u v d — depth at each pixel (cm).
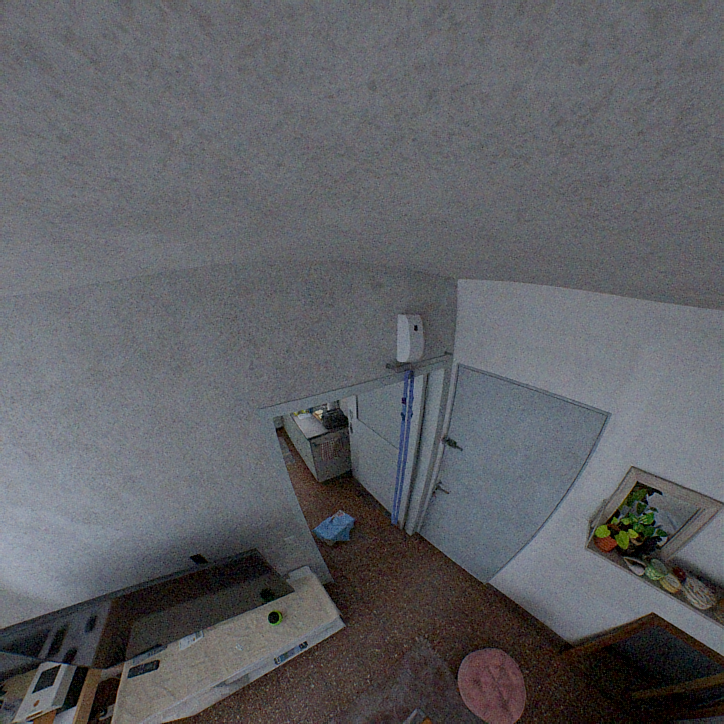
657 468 37.5
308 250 51.9
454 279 115.6
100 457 31.5
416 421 151.7
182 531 51.9
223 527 64.5
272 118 7.3
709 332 22.9
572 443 73.0
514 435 102.5
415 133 9.8
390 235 40.6
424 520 180.5
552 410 82.6
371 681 55.0
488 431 117.3
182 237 22.6
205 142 7.5
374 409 197.0
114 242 14.7
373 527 202.9
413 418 153.8
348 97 6.5
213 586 44.7
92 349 28.3
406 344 94.2
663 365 37.0
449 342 125.9
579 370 69.2
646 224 10.0
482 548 122.1
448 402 141.3
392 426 179.3
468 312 117.0
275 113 6.9
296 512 87.9
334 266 72.4
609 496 53.6
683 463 29.5
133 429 39.3
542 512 84.5
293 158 12.3
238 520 69.1
